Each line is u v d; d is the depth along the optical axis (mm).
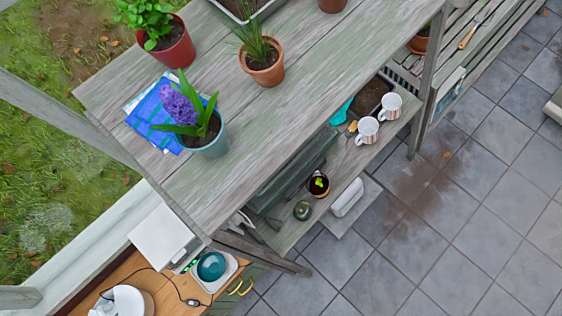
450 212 2319
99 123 1061
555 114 2381
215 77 1044
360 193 2223
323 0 1061
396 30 1097
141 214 1687
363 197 2319
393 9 1126
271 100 1015
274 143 969
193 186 928
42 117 1089
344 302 2133
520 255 2220
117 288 1629
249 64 962
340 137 1666
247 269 1892
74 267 1606
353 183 2123
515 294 2141
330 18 1116
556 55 2739
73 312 1706
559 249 2231
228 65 1058
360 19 1113
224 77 1043
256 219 1534
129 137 979
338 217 2275
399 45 1078
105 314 1523
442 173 2411
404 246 2246
